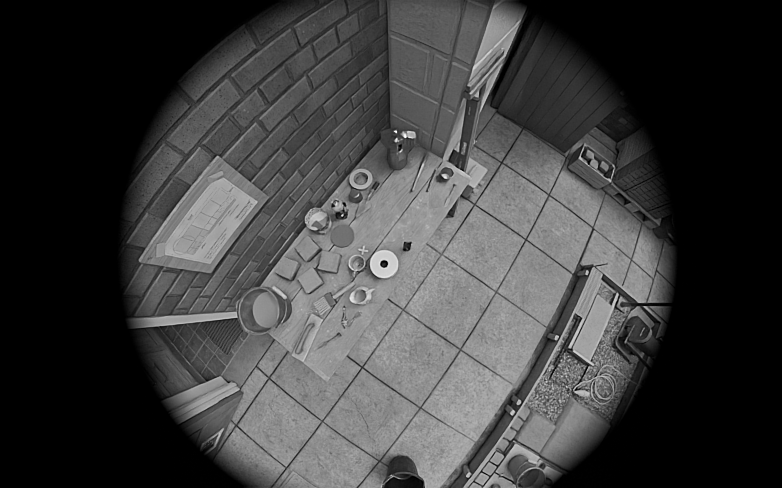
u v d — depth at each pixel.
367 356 1.777
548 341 1.794
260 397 1.691
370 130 1.171
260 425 1.641
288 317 1.048
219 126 0.495
